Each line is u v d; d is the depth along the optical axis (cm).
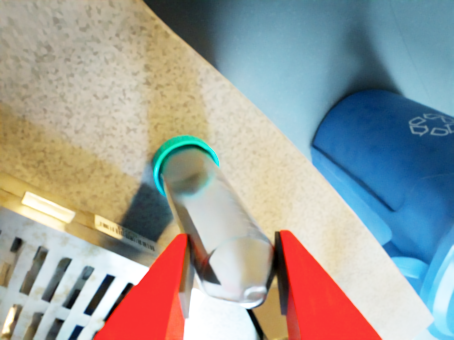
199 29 76.4
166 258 11.7
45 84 12.7
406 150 79.9
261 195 21.7
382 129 87.3
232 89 16.1
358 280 30.9
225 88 16.0
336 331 9.1
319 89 100.2
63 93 13.3
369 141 90.0
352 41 89.8
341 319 9.4
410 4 85.9
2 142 13.7
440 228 69.8
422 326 41.2
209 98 16.1
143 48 13.2
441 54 99.7
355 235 26.8
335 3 80.4
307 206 23.4
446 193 68.3
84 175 16.8
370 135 90.0
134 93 14.6
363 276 30.7
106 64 13.1
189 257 12.1
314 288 10.4
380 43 92.2
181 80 15.0
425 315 39.6
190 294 12.1
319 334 9.0
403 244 81.6
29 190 15.3
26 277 19.5
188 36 77.0
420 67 101.6
